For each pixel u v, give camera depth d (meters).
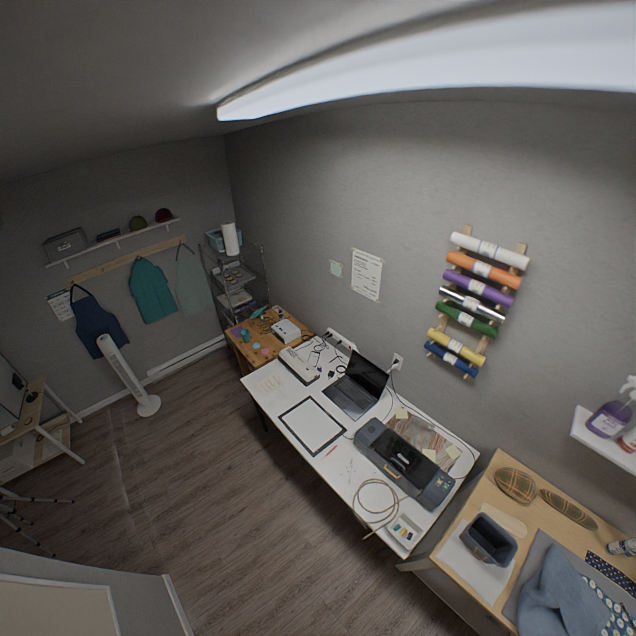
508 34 0.181
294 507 1.686
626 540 0.595
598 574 0.555
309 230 1.720
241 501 1.718
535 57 0.183
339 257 1.599
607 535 0.656
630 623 0.400
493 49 0.201
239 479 1.869
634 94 0.279
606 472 0.685
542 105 0.518
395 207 1.133
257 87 0.550
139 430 2.196
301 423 1.512
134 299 2.247
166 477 1.835
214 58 0.353
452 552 0.773
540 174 0.615
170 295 2.410
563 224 0.620
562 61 0.174
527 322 0.840
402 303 1.348
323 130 1.236
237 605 1.122
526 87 0.423
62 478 1.678
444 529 1.262
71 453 1.711
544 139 0.560
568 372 0.752
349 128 1.111
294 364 1.820
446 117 0.761
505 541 0.699
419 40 0.254
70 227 1.607
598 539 0.656
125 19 0.181
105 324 2.071
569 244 0.627
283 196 1.784
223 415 2.394
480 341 1.029
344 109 1.074
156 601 0.942
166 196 2.045
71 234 1.490
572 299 0.674
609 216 0.504
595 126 0.441
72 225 1.612
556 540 0.705
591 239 0.567
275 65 0.434
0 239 1.271
